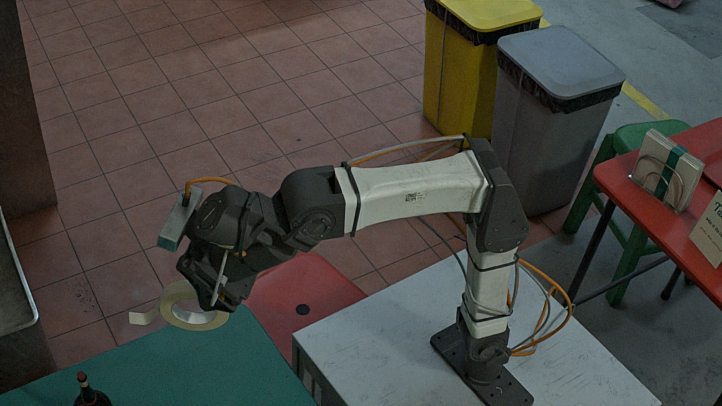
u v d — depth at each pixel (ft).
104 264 7.962
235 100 10.064
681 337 7.759
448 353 4.416
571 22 12.120
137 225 8.392
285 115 9.905
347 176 3.178
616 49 11.662
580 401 4.261
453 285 4.824
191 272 3.310
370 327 4.555
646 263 8.490
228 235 3.057
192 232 3.278
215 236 3.043
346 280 6.092
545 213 8.956
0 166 7.820
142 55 10.685
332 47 11.075
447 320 4.627
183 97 10.047
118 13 11.462
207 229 3.052
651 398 4.288
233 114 9.856
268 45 11.017
